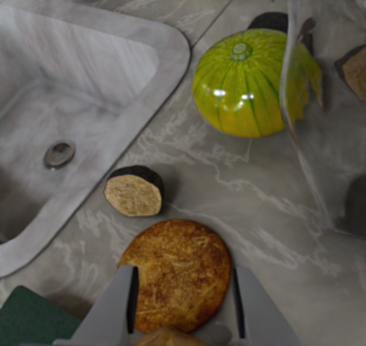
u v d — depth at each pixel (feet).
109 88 2.617
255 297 0.684
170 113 1.872
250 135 1.527
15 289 1.577
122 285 0.736
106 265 1.613
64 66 2.830
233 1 2.079
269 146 1.608
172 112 1.870
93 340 0.632
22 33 2.950
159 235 1.558
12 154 2.846
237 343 1.309
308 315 1.275
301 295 1.309
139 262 1.531
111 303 0.699
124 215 1.695
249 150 1.631
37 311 1.496
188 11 2.166
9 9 2.871
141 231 1.630
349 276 1.286
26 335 1.466
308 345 1.236
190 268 1.449
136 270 0.772
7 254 1.799
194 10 2.153
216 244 1.466
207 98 1.545
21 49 3.047
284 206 1.470
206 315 1.366
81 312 1.555
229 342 1.319
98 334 0.641
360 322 1.217
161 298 1.433
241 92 1.478
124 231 1.658
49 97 3.000
